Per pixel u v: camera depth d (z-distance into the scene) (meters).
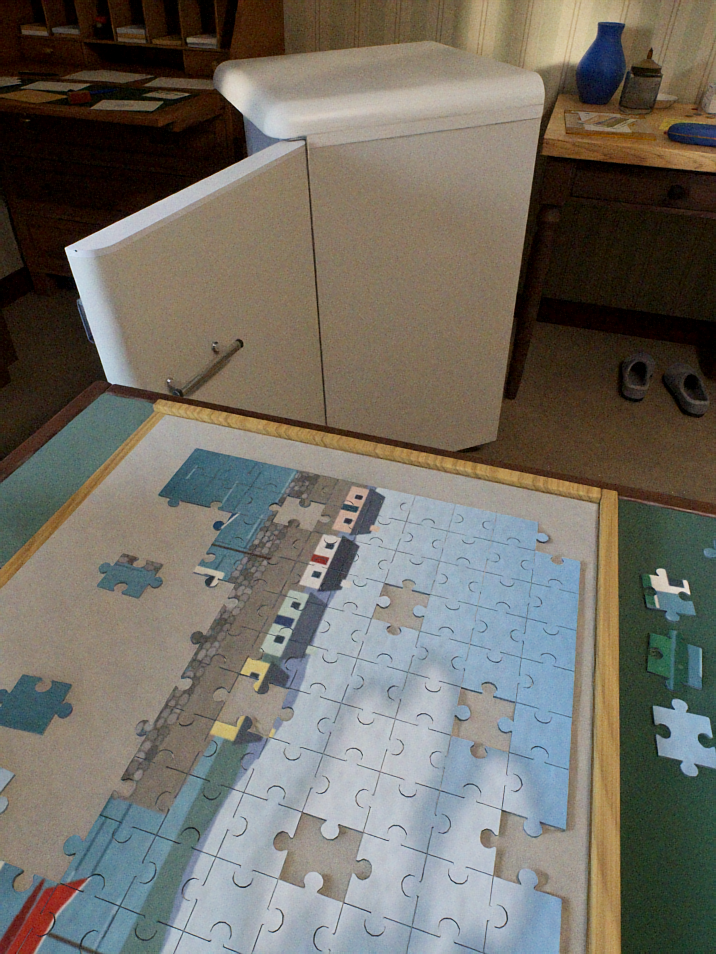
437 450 0.652
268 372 1.244
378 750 0.401
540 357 2.277
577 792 0.387
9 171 2.252
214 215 0.980
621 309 2.367
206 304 1.020
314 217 1.250
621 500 0.603
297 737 0.407
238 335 1.121
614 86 1.857
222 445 0.638
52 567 0.512
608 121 1.693
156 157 2.065
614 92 1.882
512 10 1.947
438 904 0.338
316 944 0.324
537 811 0.376
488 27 1.989
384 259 1.354
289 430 0.647
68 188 2.222
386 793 0.381
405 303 1.436
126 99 1.791
